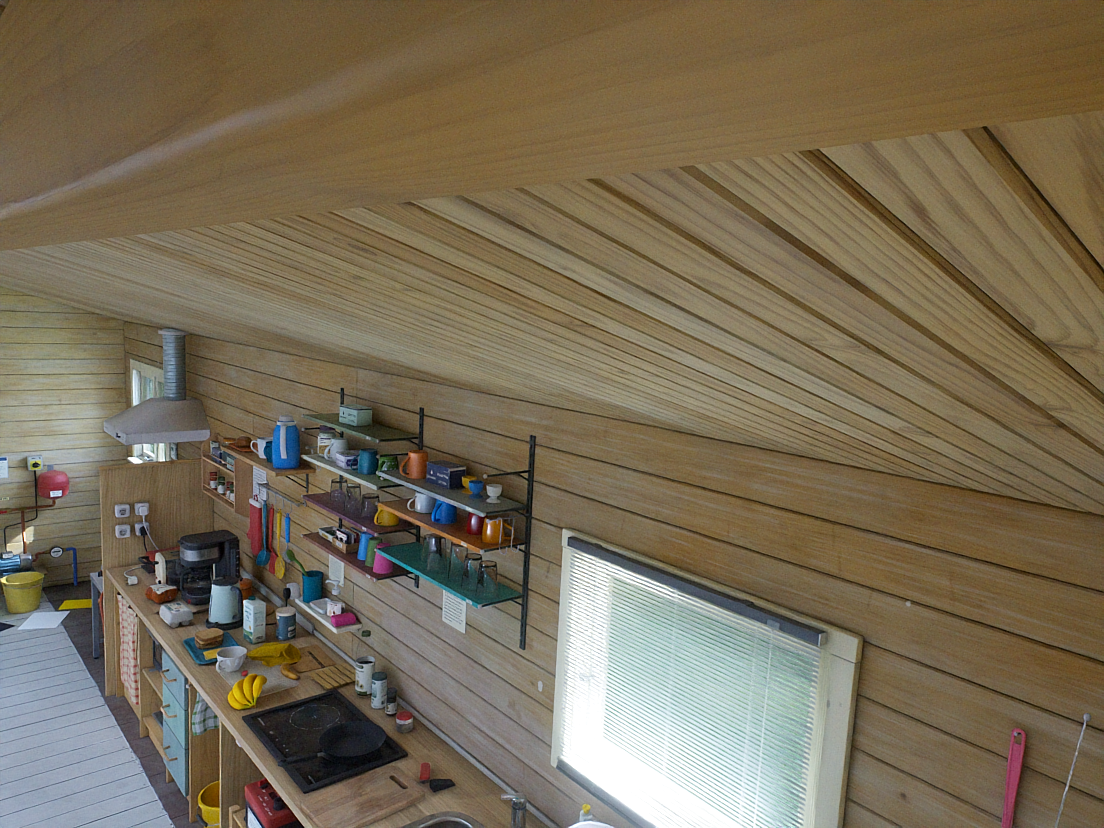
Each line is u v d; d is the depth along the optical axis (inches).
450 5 3.54
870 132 4.58
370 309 46.80
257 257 38.05
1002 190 11.65
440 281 31.30
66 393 243.94
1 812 143.77
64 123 10.11
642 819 83.73
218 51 5.80
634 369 41.93
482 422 105.39
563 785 96.62
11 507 239.42
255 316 77.89
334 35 4.41
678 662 78.83
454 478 105.11
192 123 6.34
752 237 16.47
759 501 72.74
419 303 38.88
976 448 37.80
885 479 63.41
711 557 77.22
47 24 10.51
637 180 15.01
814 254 16.75
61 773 155.61
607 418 87.22
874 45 3.15
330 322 62.51
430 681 119.43
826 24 2.95
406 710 124.83
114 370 251.23
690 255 18.88
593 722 93.56
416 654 122.21
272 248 34.26
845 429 43.53
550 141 5.26
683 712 78.99
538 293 28.41
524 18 3.22
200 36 6.07
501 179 6.97
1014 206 12.06
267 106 5.21
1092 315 15.85
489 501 99.08
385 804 100.37
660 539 82.19
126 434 180.90
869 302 18.86
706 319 25.73
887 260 15.79
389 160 6.32
